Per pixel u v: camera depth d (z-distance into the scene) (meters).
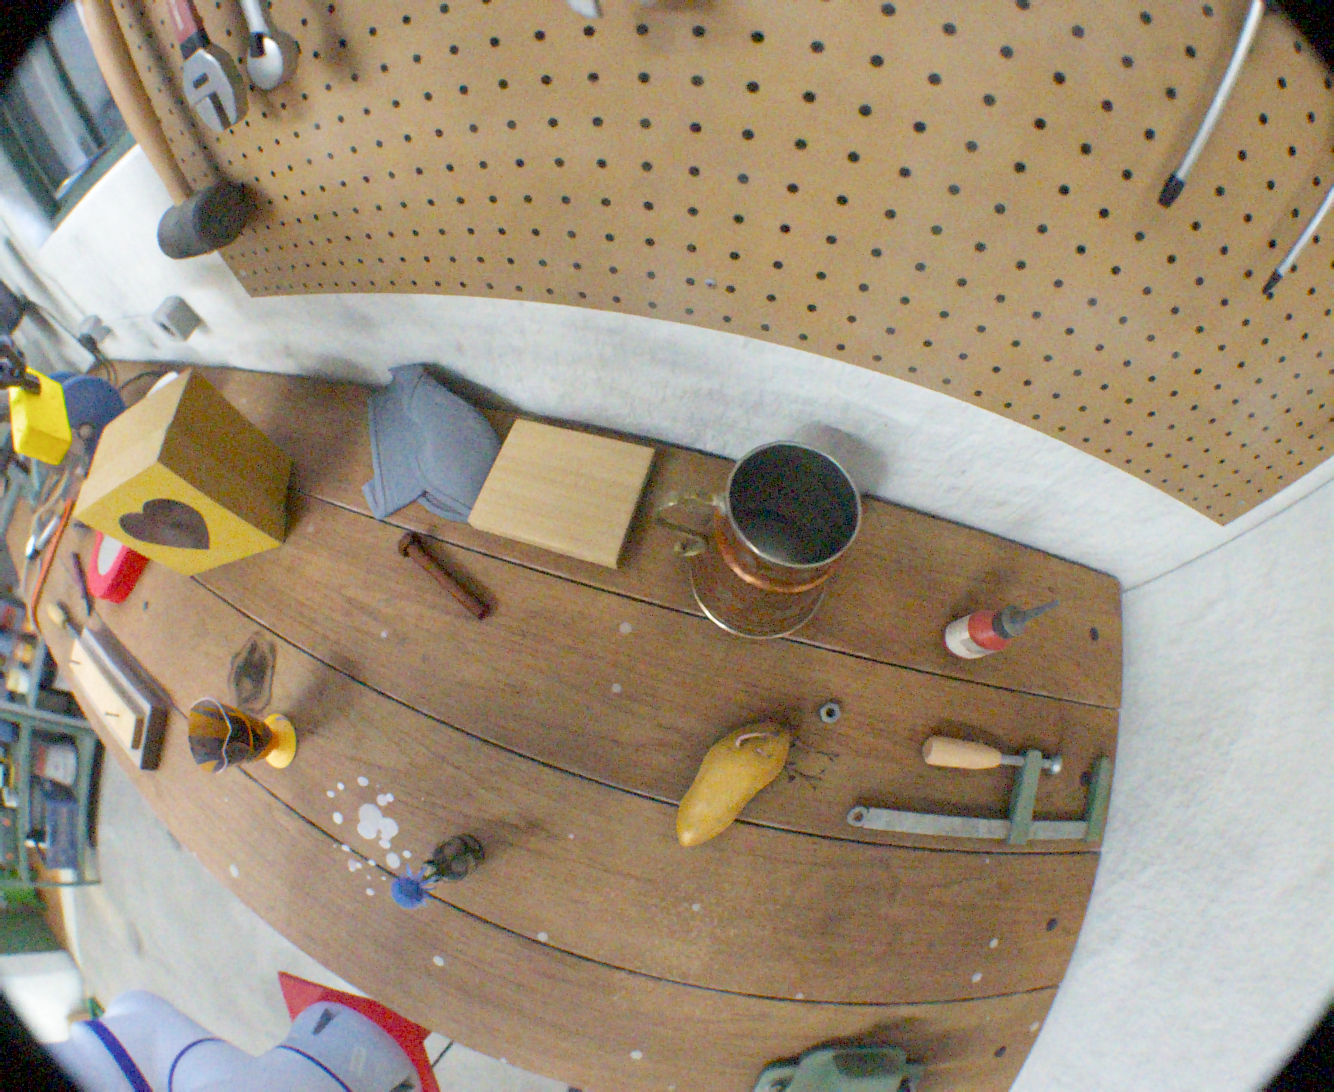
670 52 0.139
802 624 0.405
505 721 0.376
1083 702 0.369
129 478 0.249
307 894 0.296
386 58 0.140
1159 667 0.355
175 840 0.917
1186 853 0.215
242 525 0.379
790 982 0.285
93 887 0.681
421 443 0.473
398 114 0.177
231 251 0.288
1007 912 0.292
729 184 0.200
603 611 0.414
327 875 0.308
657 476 0.465
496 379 0.464
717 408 0.418
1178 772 0.274
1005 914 0.291
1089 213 0.134
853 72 0.128
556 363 0.417
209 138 0.164
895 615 0.410
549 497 0.433
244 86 0.117
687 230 0.234
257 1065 0.155
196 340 0.508
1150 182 0.101
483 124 0.185
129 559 0.392
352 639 0.400
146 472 0.255
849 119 0.149
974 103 0.119
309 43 0.119
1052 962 0.258
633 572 0.428
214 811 0.315
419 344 0.434
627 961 0.296
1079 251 0.154
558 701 0.384
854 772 0.358
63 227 0.215
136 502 0.276
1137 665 0.394
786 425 0.411
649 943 0.304
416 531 0.447
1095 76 0.077
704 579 0.392
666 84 0.155
